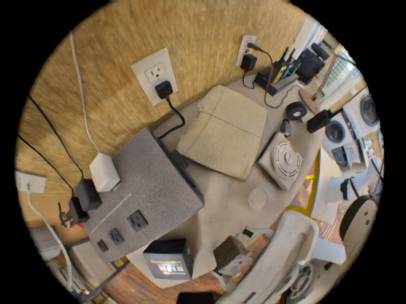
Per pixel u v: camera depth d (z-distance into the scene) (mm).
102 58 58
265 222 235
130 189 155
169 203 150
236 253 106
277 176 233
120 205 150
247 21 84
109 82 100
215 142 260
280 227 112
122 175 160
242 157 248
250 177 260
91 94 89
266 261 88
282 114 295
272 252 93
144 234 141
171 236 236
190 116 296
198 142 260
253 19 75
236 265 100
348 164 758
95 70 65
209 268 213
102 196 153
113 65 81
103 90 102
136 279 857
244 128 267
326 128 926
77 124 100
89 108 103
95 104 108
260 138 261
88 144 149
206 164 248
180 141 264
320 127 217
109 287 688
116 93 126
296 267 55
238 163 244
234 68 252
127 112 178
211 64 199
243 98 277
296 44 579
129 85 133
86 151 154
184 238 235
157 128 292
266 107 300
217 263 113
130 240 137
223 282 91
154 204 150
